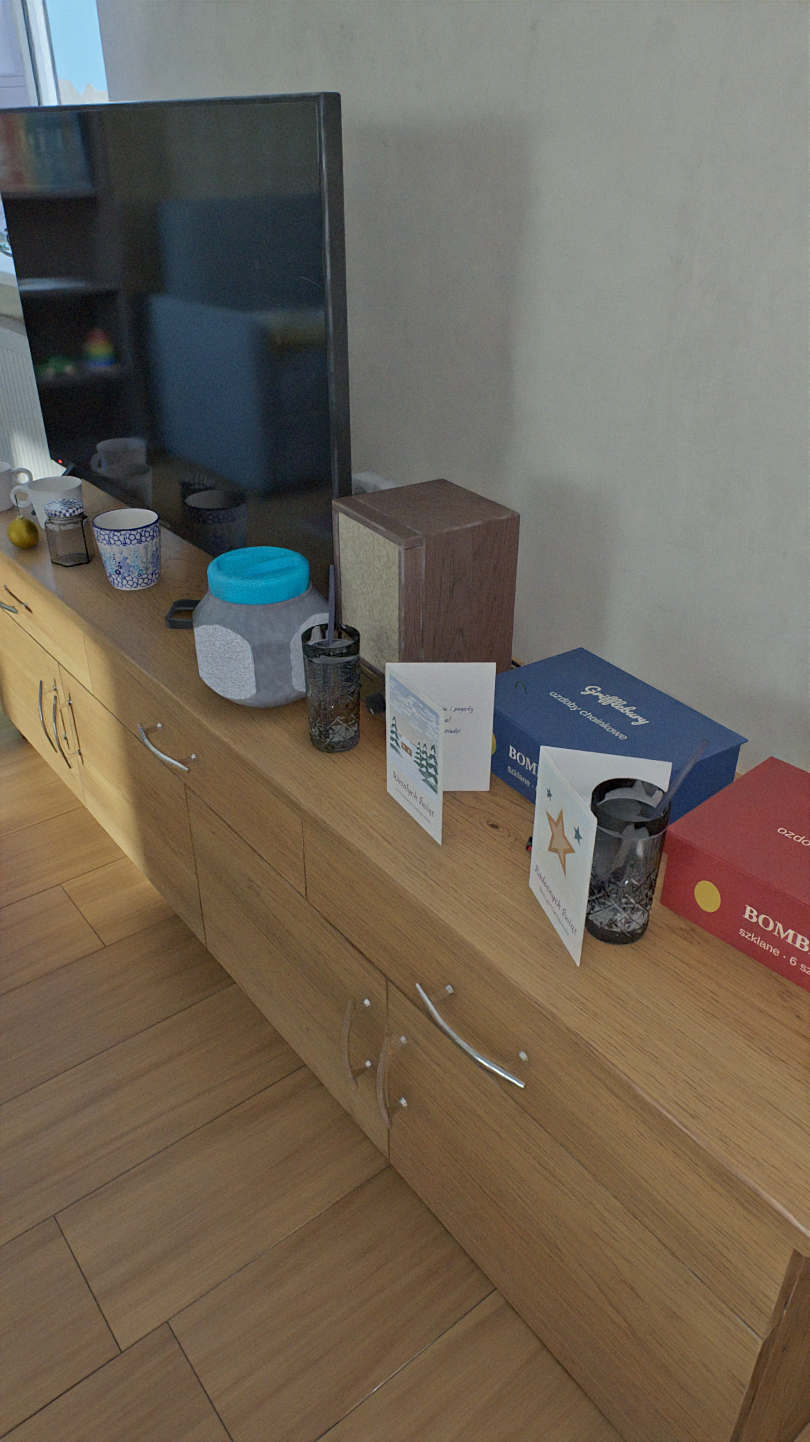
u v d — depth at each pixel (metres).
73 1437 0.974
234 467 1.287
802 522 0.980
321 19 1.302
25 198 1.553
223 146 1.075
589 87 1.017
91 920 1.609
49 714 1.751
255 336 1.146
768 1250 0.664
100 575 1.516
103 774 1.596
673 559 1.121
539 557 1.294
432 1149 1.042
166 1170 1.221
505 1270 0.994
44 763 2.012
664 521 1.114
